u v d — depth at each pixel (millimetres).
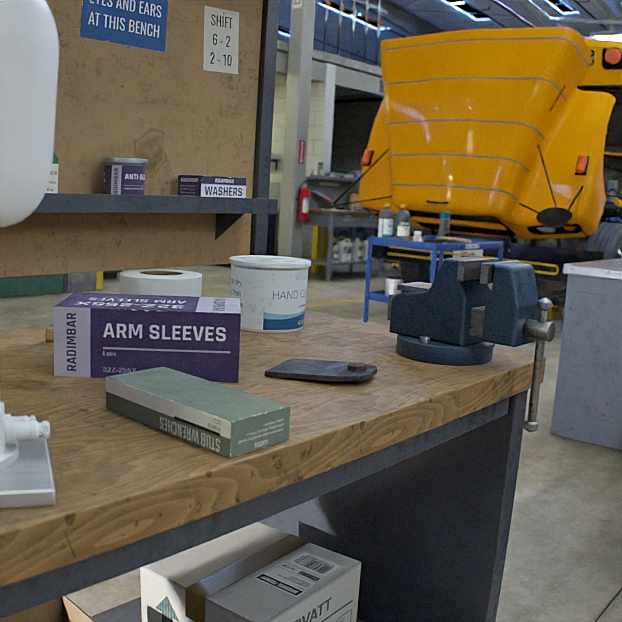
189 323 1008
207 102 1535
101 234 1384
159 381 861
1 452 628
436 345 1214
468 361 1206
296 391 1001
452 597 1389
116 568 664
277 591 1252
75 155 1315
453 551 1382
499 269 1155
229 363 1023
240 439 742
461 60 6111
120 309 994
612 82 7350
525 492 2823
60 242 1317
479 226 6283
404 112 6454
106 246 1396
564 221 5256
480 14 20820
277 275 1378
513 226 6097
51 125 562
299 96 8943
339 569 1340
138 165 1319
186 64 1477
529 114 5721
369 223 9763
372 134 7167
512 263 1195
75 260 1347
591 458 3231
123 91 1372
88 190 1347
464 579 1369
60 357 994
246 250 1686
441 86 6199
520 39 5815
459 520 1369
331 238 9206
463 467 1356
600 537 2423
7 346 1151
